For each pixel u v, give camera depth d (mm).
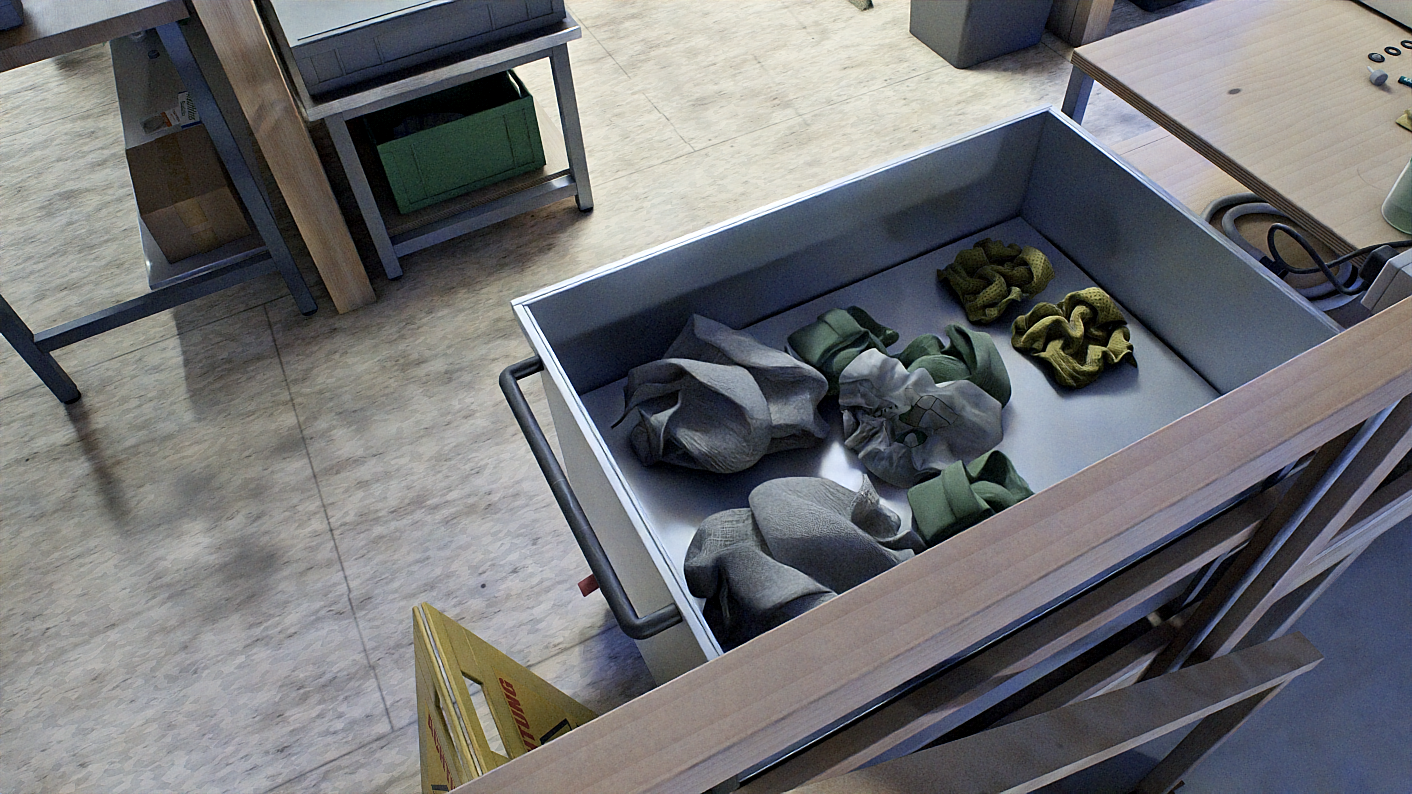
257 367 2277
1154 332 1482
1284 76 1392
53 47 1675
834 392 1392
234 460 2100
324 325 2358
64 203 2726
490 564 1910
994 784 1040
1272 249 1179
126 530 1991
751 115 2854
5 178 2821
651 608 1273
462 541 1946
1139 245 1440
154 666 1791
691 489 1327
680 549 1267
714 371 1303
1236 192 1584
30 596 1896
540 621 1826
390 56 2043
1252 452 857
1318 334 1209
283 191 2077
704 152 2746
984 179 1554
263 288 2454
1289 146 1284
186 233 2170
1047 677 1716
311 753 1676
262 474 2073
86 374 2285
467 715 1100
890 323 1513
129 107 2645
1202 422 880
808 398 1333
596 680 1746
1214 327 1366
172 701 1745
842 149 2731
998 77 2939
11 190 2780
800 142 2759
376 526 1977
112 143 2909
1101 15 2947
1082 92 1486
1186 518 877
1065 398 1404
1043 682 1710
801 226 1422
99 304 2442
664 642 1289
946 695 1224
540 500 2003
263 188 2375
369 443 2117
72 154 2882
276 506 2017
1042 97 2863
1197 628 1619
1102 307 1440
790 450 1363
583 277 1298
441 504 2006
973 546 807
